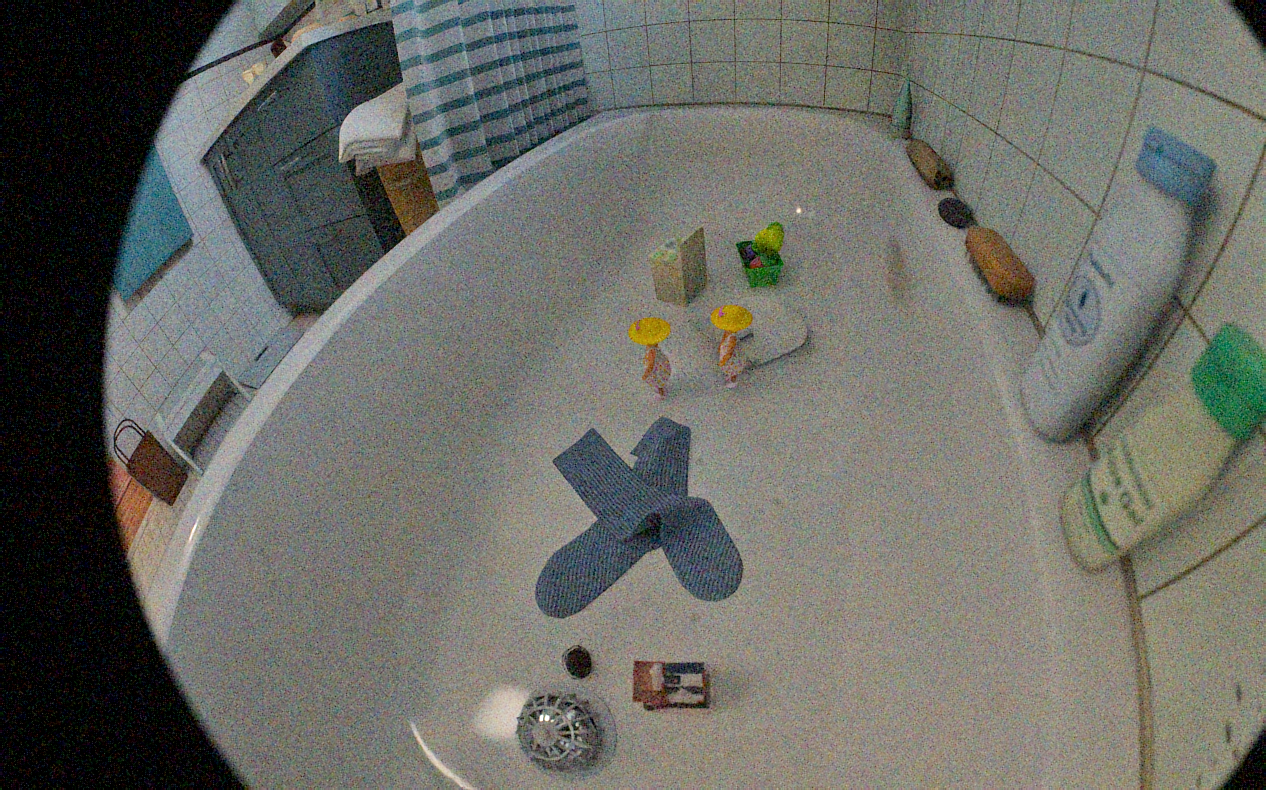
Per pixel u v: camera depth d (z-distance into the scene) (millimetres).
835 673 342
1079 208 218
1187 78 87
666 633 387
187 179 447
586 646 373
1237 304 91
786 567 434
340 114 509
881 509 412
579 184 767
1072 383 181
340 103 497
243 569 184
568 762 284
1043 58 222
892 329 514
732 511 485
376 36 499
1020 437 218
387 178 647
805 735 306
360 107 478
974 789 129
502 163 679
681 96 884
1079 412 186
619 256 879
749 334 700
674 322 726
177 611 96
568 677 348
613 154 835
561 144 694
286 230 735
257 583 196
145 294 386
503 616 387
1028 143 278
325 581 281
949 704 194
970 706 173
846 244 814
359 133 468
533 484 508
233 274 768
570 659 352
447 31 420
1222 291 100
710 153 908
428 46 431
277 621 205
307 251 782
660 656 370
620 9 718
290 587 235
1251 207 73
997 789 115
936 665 228
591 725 294
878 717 263
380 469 385
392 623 343
